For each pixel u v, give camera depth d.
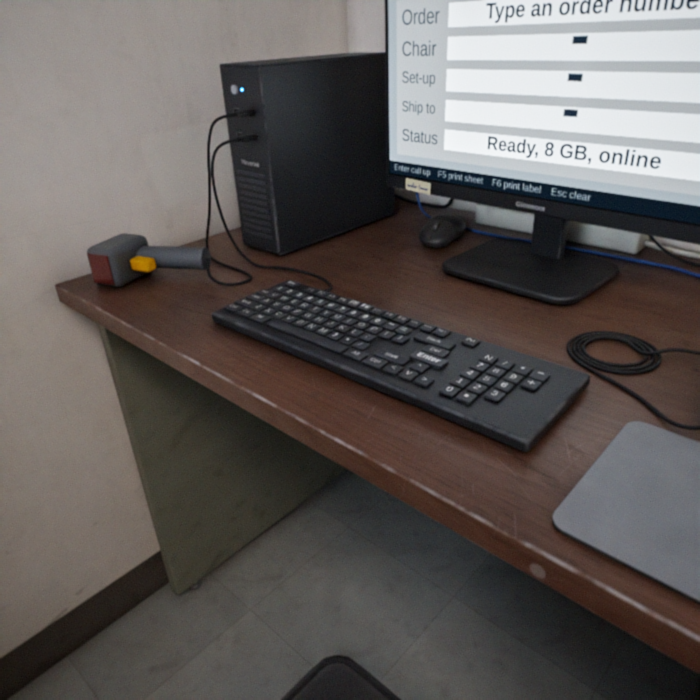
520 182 0.809
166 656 1.149
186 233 1.074
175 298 0.837
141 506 1.185
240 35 1.035
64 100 0.857
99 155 0.917
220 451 1.213
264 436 1.299
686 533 0.418
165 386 1.062
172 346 0.708
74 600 1.133
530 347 0.672
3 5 0.769
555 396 0.555
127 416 1.026
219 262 0.950
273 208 0.931
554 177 0.772
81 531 1.098
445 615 1.204
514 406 0.543
